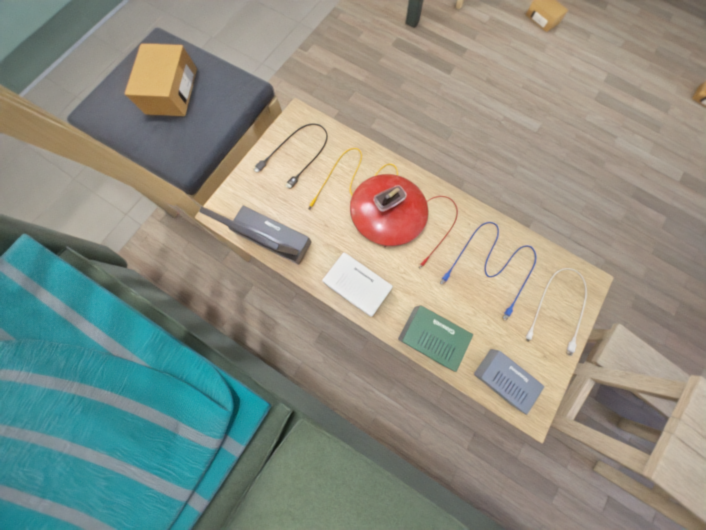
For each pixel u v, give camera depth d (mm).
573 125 1201
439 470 895
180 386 512
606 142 1184
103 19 1293
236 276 1030
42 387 511
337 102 1210
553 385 563
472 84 1242
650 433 830
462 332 523
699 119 1220
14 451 486
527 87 1243
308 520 495
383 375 959
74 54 1255
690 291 1041
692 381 522
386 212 600
